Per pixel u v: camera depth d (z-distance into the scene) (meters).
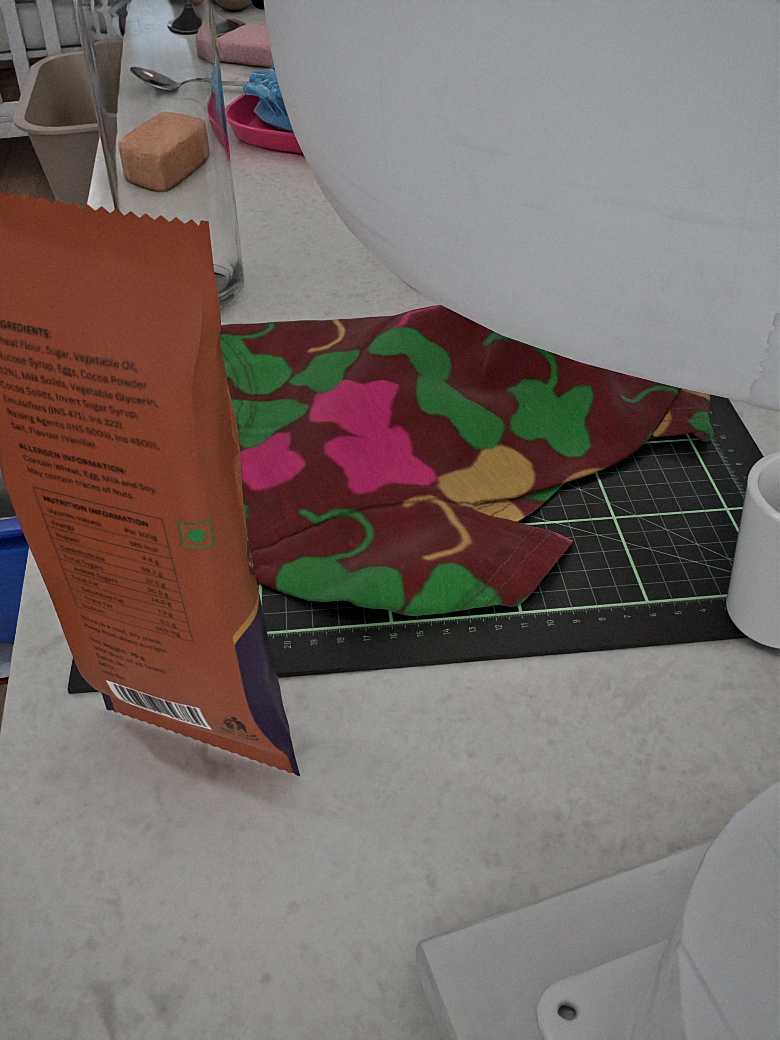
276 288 0.582
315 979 0.280
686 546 0.407
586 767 0.332
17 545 0.749
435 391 0.457
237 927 0.292
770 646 0.363
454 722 0.347
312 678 0.363
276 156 0.736
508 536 0.399
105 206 0.676
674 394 0.470
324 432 0.443
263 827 0.317
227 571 0.256
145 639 0.280
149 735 0.345
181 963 0.284
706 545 0.408
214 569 0.252
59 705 0.355
